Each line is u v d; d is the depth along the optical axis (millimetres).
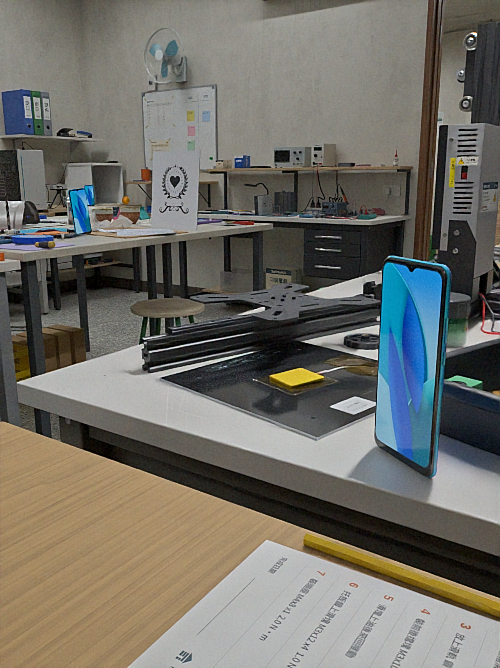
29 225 2714
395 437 504
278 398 642
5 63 4763
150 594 347
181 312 2505
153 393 668
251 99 4490
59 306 4776
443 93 7265
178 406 630
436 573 531
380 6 3836
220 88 4622
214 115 4686
